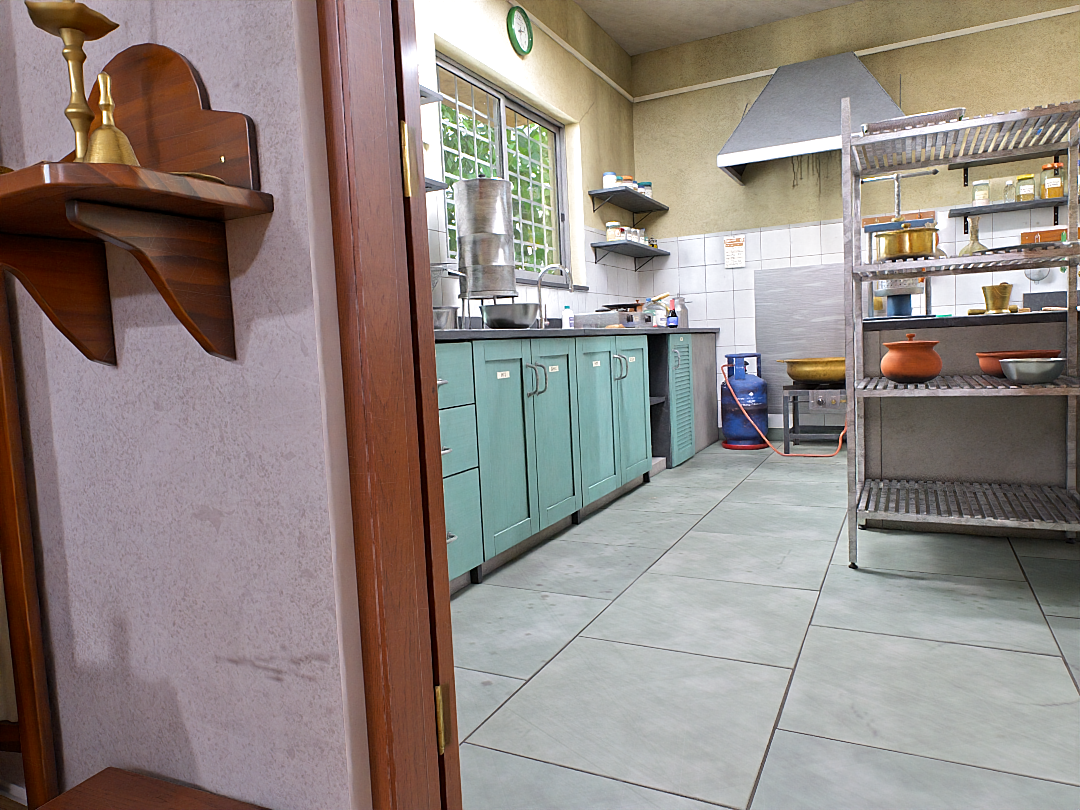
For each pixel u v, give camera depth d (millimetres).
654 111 5469
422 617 1044
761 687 1624
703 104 5300
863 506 2407
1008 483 2640
